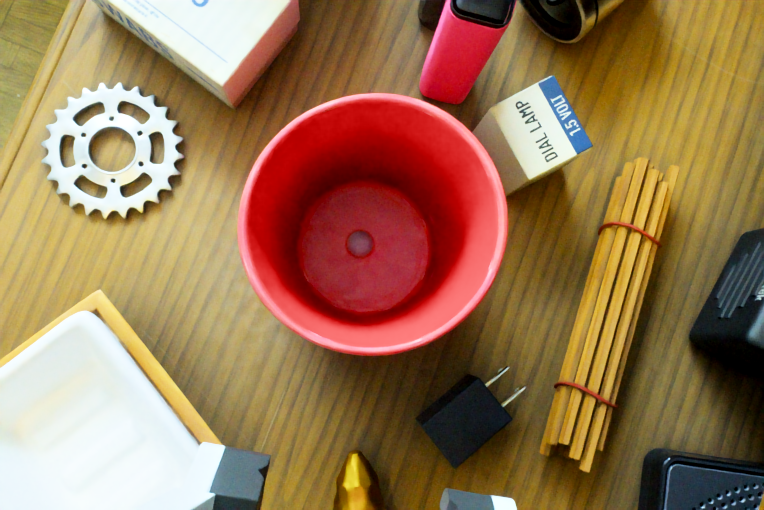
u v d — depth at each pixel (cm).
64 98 36.8
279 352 36.2
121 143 36.8
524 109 33.5
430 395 36.5
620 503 36.6
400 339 27.6
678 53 39.2
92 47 37.2
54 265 36.0
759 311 32.3
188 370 35.9
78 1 37.4
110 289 36.0
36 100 36.8
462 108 38.2
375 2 38.4
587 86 38.7
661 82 39.0
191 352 36.0
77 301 35.9
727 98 39.1
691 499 34.7
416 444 36.2
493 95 38.3
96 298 32.4
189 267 36.4
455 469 36.2
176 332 36.0
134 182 36.6
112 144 36.8
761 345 32.0
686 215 38.3
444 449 33.7
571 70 38.7
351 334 29.1
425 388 36.5
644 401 37.2
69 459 32.9
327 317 32.0
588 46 38.9
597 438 34.0
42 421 33.0
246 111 37.4
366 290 36.0
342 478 33.1
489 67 38.5
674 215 38.3
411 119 29.0
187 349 36.0
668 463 34.7
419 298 34.7
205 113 37.2
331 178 35.2
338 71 37.9
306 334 26.8
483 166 28.1
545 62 38.7
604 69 38.9
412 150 31.7
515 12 38.9
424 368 36.6
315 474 35.7
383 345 27.1
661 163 38.5
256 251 27.9
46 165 36.4
